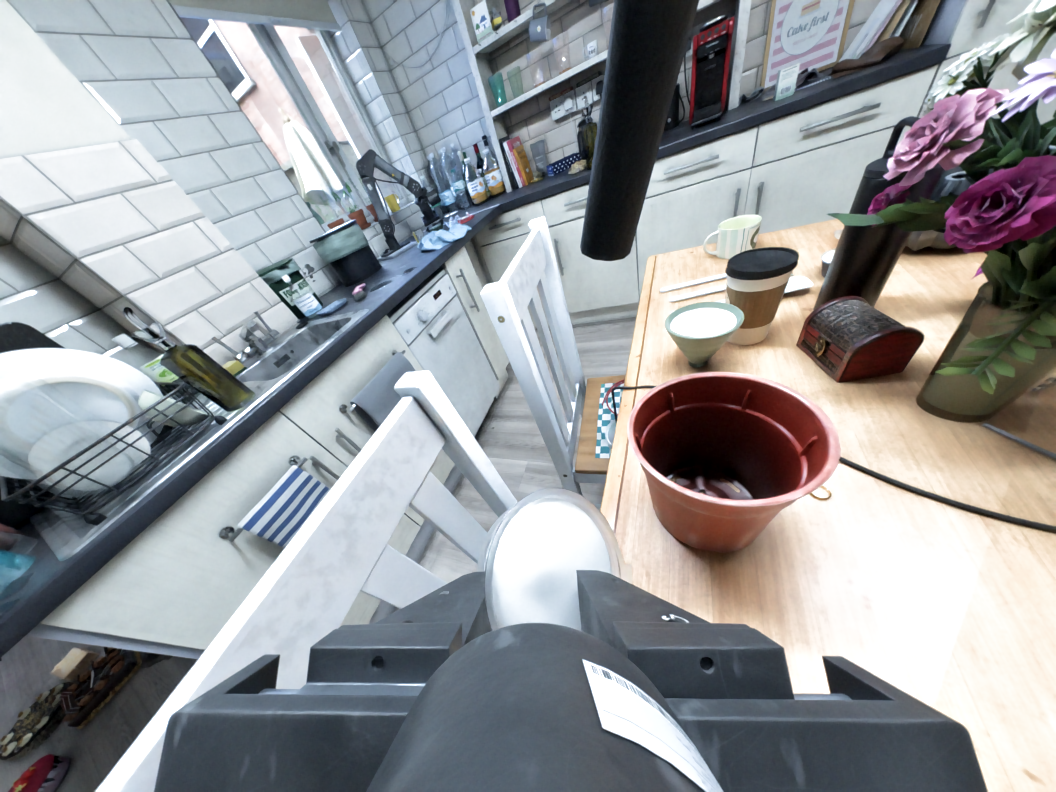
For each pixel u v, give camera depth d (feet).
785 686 0.207
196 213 3.113
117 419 2.117
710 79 4.301
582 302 6.713
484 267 6.941
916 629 0.854
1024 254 0.821
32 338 1.992
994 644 0.794
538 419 2.327
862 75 3.475
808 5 4.158
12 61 2.243
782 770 0.169
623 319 6.920
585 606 0.404
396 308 3.808
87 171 2.524
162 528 1.978
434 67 5.979
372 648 0.229
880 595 0.923
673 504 0.989
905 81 3.446
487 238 6.357
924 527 0.997
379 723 0.187
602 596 0.370
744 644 0.218
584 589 0.407
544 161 6.313
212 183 3.825
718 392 1.111
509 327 1.770
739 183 4.502
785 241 2.494
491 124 5.781
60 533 1.921
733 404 1.108
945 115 0.836
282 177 4.512
